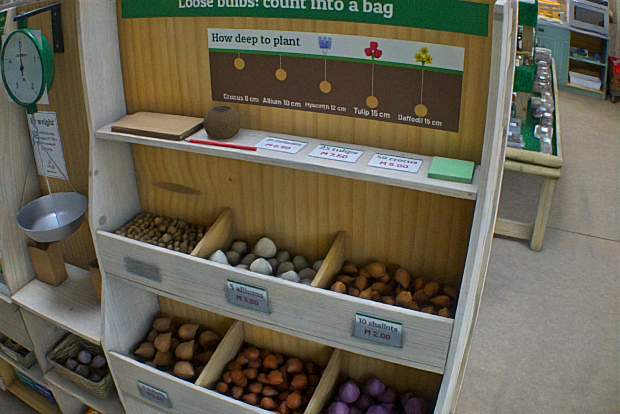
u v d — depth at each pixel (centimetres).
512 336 249.1
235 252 125.3
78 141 139.2
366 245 116.7
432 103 97.0
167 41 113.6
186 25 110.0
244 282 111.3
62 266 156.7
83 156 140.9
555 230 334.9
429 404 126.0
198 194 129.5
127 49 118.9
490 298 276.4
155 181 133.5
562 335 246.2
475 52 89.5
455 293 109.5
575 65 655.8
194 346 145.8
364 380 135.4
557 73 623.8
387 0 91.5
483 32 87.2
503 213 356.0
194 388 125.6
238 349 143.8
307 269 118.1
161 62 116.8
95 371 169.8
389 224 112.2
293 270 119.8
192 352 138.7
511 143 289.5
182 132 110.6
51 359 162.1
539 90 395.0
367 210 112.8
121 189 131.5
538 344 242.3
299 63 104.0
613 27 619.6
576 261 302.5
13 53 116.5
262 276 109.2
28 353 182.1
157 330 147.0
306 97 106.7
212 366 131.6
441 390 102.0
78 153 141.3
